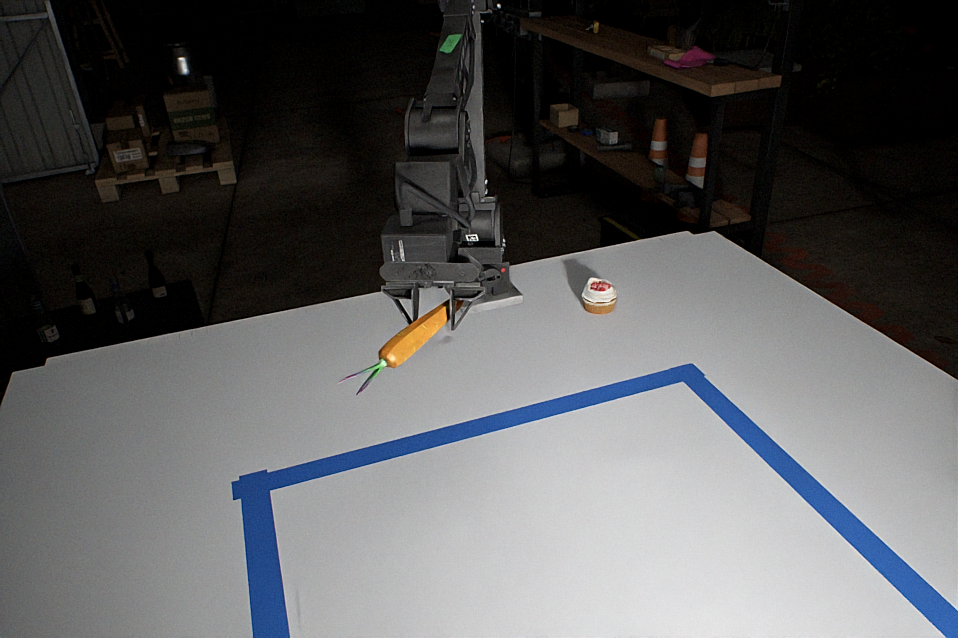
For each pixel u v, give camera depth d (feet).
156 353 4.246
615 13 19.339
